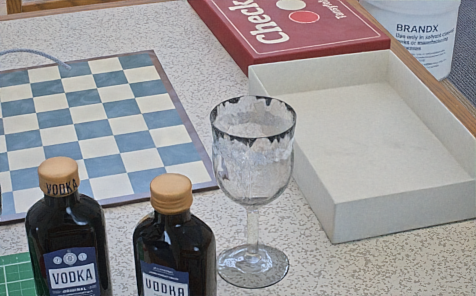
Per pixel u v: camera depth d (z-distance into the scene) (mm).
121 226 835
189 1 1312
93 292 701
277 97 1051
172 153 939
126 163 922
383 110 1022
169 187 640
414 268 776
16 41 1210
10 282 757
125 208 861
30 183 889
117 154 937
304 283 761
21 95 1057
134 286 759
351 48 1104
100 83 1082
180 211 640
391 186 884
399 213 810
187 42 1198
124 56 1149
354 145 954
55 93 1060
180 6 1312
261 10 1199
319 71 1053
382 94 1056
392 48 1178
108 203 859
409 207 810
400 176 900
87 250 679
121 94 1056
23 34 1231
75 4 1770
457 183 811
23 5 1737
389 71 1072
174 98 1046
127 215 851
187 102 1049
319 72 1054
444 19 2633
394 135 972
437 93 1065
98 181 892
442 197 815
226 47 1167
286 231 827
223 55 1161
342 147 951
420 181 891
